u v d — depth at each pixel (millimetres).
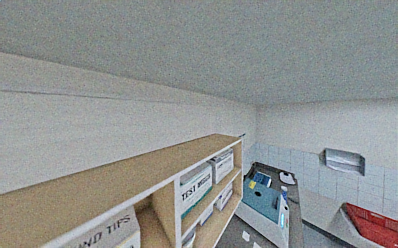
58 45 197
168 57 243
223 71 328
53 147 266
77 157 296
